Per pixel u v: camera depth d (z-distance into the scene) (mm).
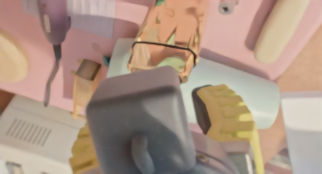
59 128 705
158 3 337
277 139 1843
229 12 300
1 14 446
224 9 303
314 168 486
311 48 1325
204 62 378
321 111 392
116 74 353
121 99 75
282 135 1804
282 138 1824
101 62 468
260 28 355
